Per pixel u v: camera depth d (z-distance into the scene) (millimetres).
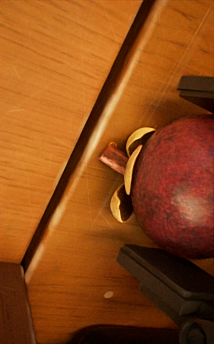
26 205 176
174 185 129
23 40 136
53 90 150
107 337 232
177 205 128
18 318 163
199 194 125
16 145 158
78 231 196
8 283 178
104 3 138
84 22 139
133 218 204
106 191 187
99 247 208
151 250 147
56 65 145
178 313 111
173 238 136
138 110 167
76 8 136
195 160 127
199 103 138
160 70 160
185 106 174
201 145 129
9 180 166
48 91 149
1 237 182
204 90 124
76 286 219
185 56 160
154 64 157
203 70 166
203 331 108
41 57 141
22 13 131
